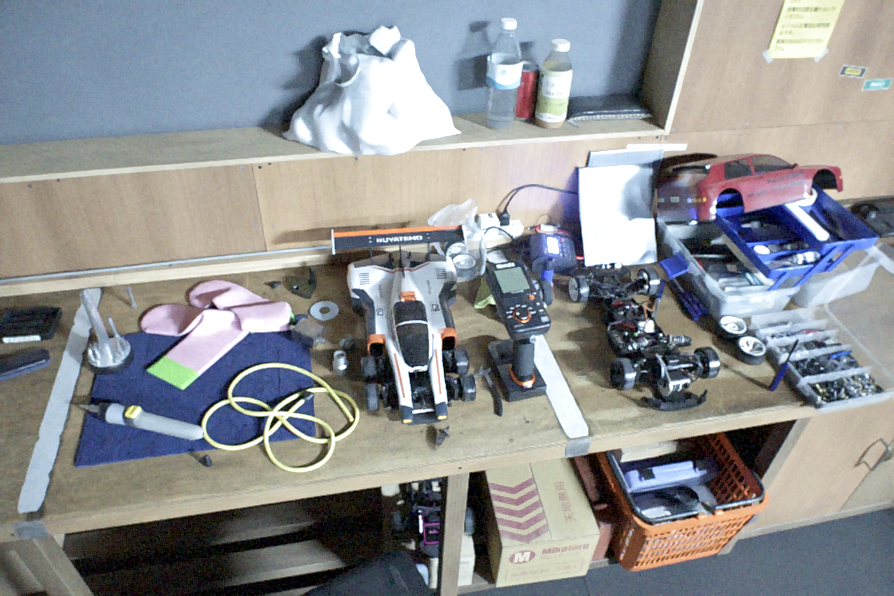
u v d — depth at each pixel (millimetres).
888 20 1468
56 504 1050
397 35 1343
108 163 1340
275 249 1533
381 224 1548
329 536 1843
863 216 1754
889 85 1584
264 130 1469
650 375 1297
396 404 1197
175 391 1234
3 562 1488
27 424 1168
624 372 1235
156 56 1342
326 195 1469
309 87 1450
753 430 1985
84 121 1395
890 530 1902
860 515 1939
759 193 1450
